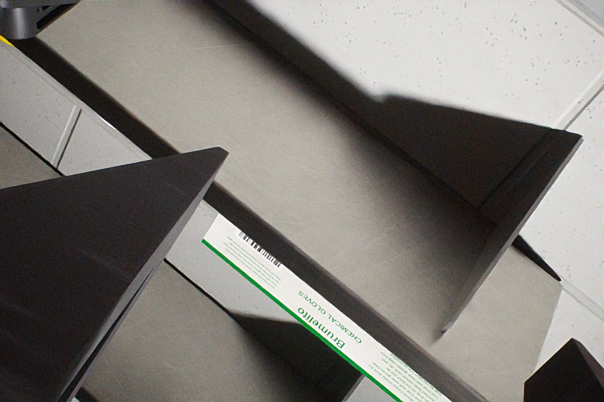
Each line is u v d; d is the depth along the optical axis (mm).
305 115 713
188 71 672
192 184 86
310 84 758
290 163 654
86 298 59
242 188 604
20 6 235
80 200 70
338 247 612
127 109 602
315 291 644
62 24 633
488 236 724
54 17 347
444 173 739
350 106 750
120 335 836
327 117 728
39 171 934
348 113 754
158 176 83
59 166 948
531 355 637
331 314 647
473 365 595
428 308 615
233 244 659
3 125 959
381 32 706
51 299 57
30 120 936
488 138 706
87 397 777
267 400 871
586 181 685
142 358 830
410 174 731
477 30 669
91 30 646
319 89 756
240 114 667
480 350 611
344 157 698
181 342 868
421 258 653
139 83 630
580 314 742
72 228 66
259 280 664
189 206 82
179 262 932
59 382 54
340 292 589
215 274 916
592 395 99
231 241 659
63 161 942
